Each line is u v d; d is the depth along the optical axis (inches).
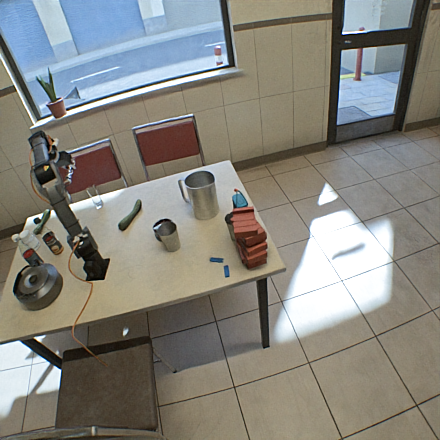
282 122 98.64
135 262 42.66
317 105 97.11
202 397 53.91
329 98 97.51
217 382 55.80
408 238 74.06
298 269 73.04
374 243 74.90
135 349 44.23
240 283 38.14
